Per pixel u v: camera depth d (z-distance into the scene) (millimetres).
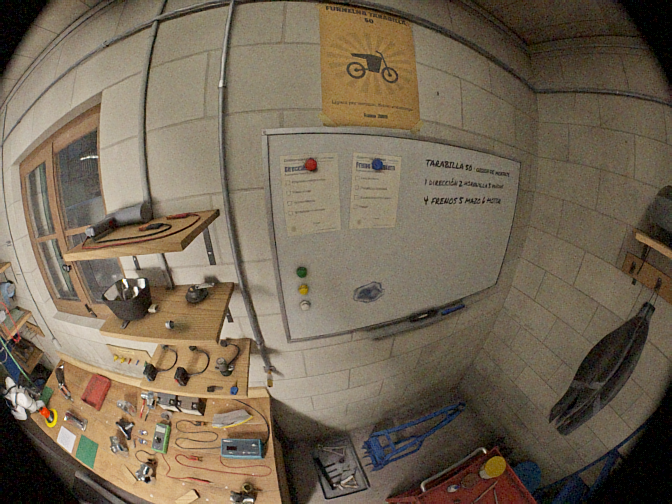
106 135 323
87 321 481
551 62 424
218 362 477
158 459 295
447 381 1252
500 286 965
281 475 643
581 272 530
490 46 489
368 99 495
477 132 606
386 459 659
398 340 846
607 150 311
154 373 408
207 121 419
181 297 474
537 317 785
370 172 551
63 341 398
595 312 409
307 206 541
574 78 341
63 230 370
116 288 370
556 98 504
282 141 473
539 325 761
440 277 754
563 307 618
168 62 320
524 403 692
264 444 529
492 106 585
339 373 834
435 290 772
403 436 1081
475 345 1143
